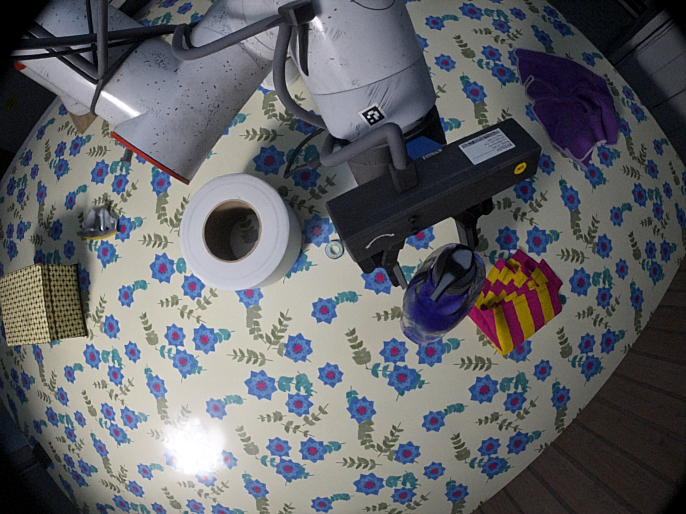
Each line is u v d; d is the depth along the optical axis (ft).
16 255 1.780
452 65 1.825
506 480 1.727
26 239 1.785
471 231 1.048
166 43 0.643
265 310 1.769
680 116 2.577
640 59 2.534
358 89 0.607
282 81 0.621
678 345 1.357
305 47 0.562
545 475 1.539
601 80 1.804
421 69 0.629
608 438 1.369
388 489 1.728
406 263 1.779
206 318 1.767
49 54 0.393
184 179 0.769
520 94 1.819
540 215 1.790
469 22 1.840
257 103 1.814
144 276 1.775
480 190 0.608
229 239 1.763
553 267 1.778
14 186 1.802
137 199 1.793
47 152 1.810
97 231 1.755
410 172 0.559
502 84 1.821
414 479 1.731
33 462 1.552
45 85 1.331
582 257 1.781
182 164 0.732
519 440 1.739
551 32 1.844
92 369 1.751
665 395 1.214
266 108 1.812
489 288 1.737
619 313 1.767
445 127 1.808
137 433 1.736
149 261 1.779
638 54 2.539
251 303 1.771
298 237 1.675
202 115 0.705
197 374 1.755
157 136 0.659
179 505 1.716
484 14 1.844
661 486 0.830
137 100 0.618
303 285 1.774
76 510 3.051
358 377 1.756
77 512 3.036
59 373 1.748
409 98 0.636
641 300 1.770
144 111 0.639
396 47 0.564
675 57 2.056
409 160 0.549
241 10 0.598
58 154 1.809
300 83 1.818
